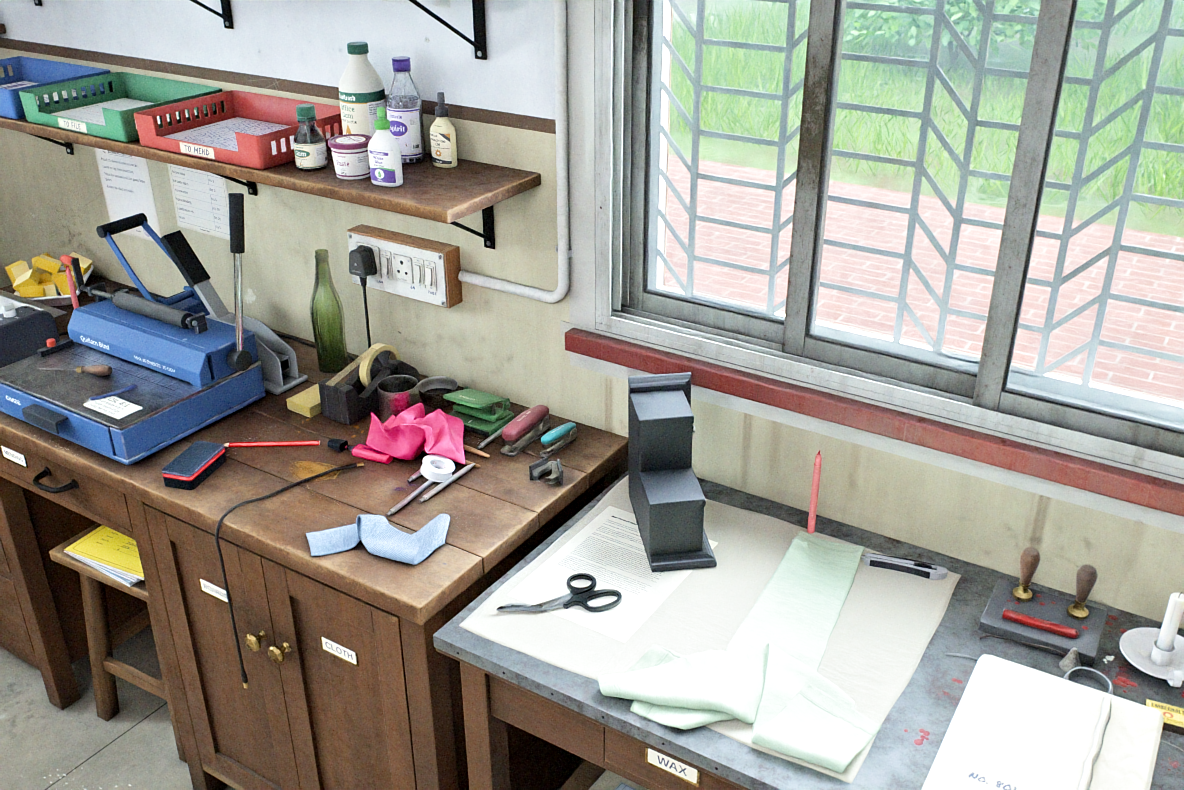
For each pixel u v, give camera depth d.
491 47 1.889
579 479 1.927
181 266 2.240
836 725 1.441
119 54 2.424
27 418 2.013
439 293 2.117
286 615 1.859
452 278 2.110
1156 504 1.547
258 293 2.485
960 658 1.570
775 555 1.792
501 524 1.801
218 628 2.018
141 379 2.074
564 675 1.539
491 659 1.568
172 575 2.017
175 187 2.497
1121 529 1.621
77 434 1.989
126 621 2.664
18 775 2.374
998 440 1.653
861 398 1.764
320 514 1.826
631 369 1.994
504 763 1.757
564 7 1.767
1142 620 1.644
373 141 1.831
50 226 2.836
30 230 2.894
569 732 1.595
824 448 1.843
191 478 1.884
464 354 2.210
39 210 2.834
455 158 1.955
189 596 2.030
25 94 2.234
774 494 1.934
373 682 1.811
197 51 2.286
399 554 1.701
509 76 1.892
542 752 2.140
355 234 2.178
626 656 1.574
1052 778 1.283
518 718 1.647
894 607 1.672
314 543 1.741
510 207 2.002
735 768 1.386
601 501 1.935
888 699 1.495
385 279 2.182
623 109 1.866
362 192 1.827
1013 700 1.398
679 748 1.425
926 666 1.555
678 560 1.750
